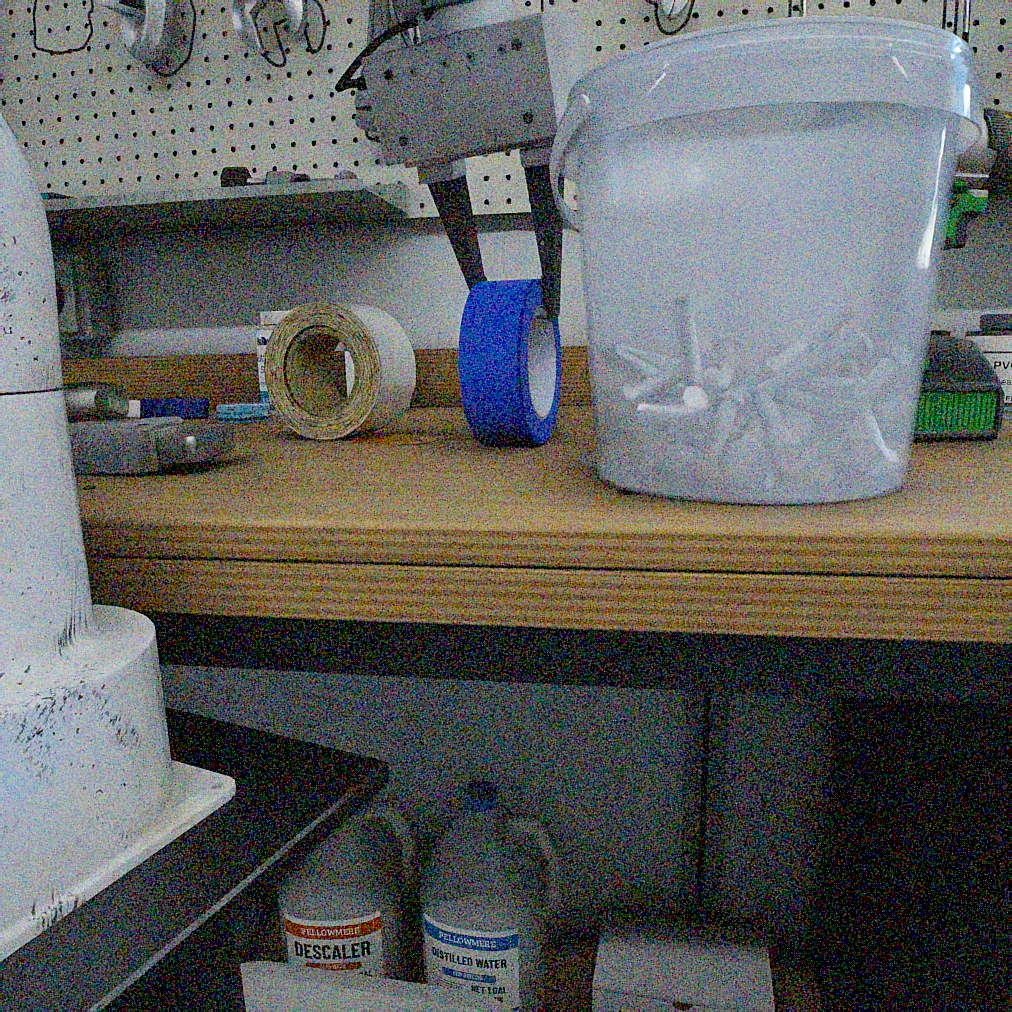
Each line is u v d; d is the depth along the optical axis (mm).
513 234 921
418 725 1074
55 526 279
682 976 894
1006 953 592
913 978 786
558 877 920
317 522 336
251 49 900
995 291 850
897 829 848
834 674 368
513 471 456
